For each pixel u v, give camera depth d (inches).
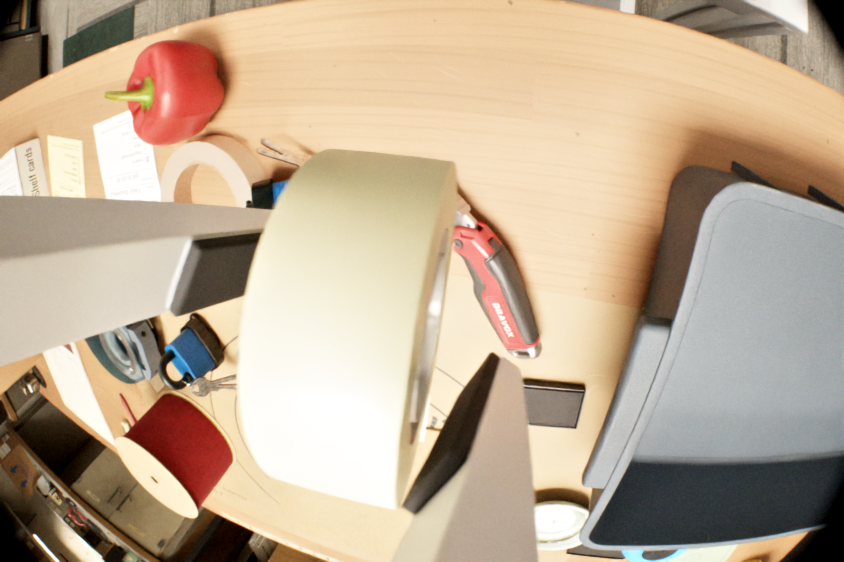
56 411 89.58
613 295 11.66
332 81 11.29
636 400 8.47
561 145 10.41
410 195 2.02
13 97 15.76
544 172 10.84
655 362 7.98
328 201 1.99
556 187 10.91
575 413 13.32
